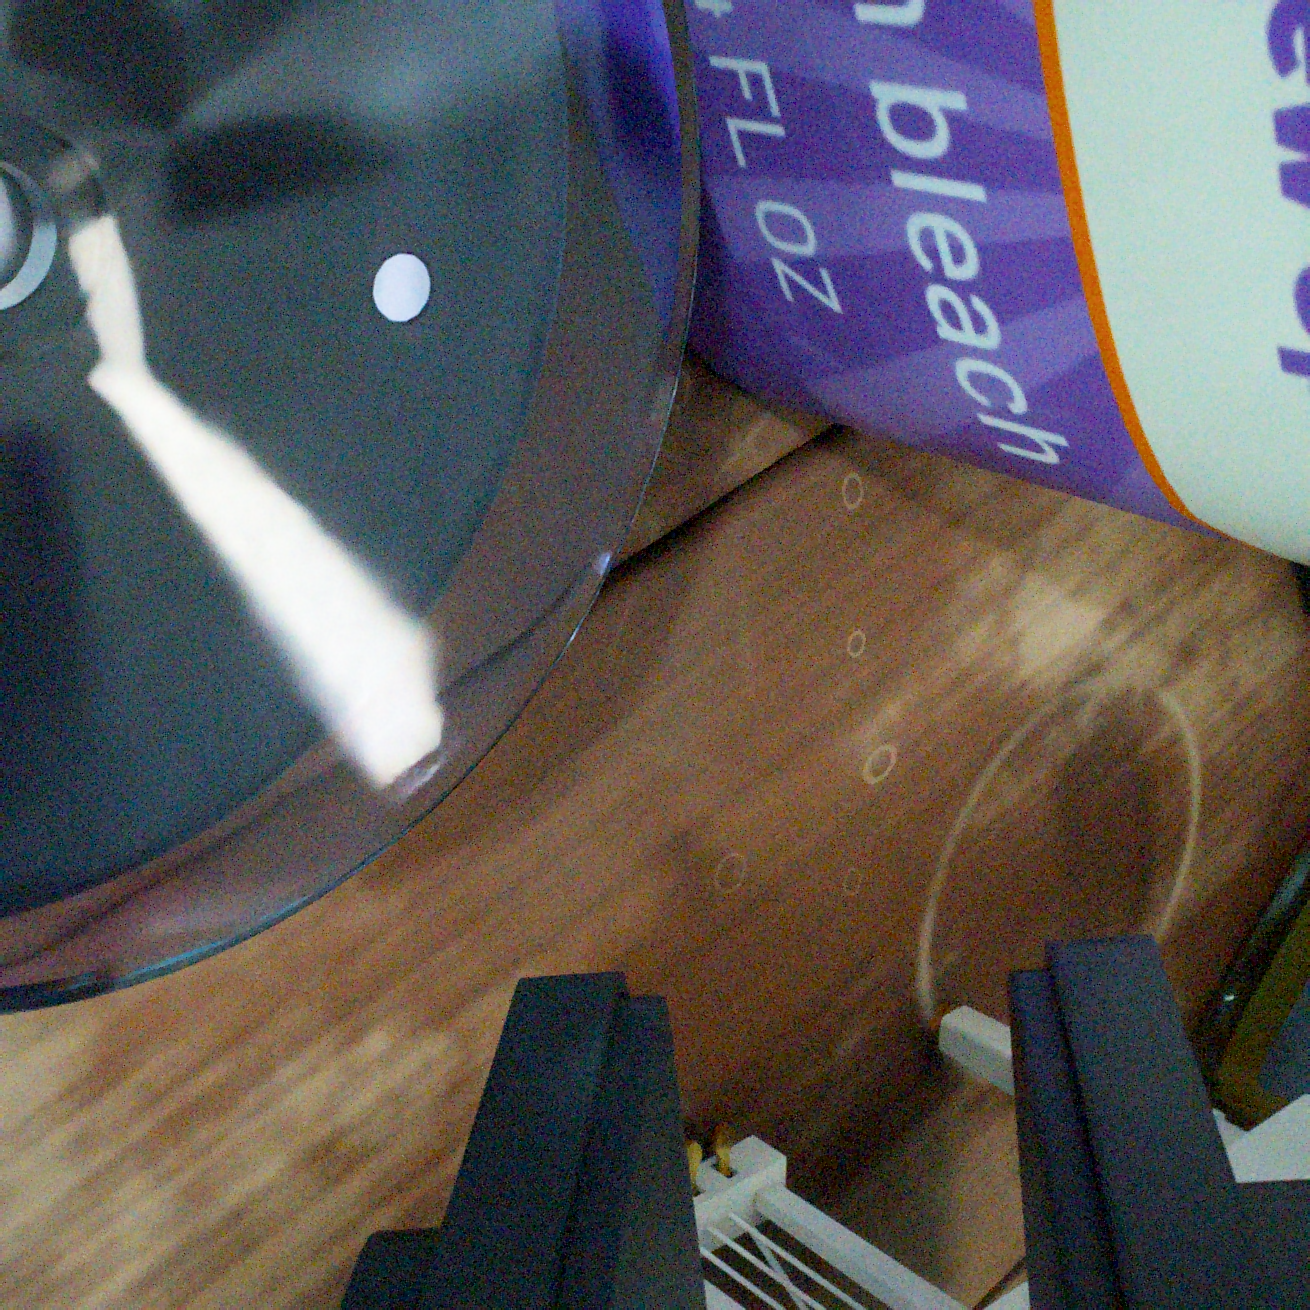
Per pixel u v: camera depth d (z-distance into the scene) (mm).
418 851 210
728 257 188
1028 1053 90
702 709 232
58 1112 190
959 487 251
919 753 261
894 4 151
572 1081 90
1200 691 302
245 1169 207
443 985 218
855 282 176
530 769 217
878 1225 287
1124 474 171
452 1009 220
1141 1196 77
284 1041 205
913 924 271
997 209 156
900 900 268
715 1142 247
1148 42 136
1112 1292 74
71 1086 190
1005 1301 215
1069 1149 83
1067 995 92
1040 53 143
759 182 176
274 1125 208
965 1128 295
